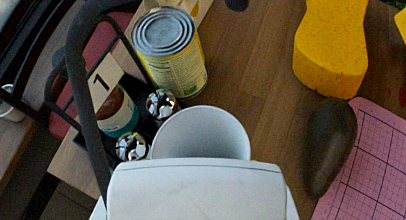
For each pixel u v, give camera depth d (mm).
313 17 306
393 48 283
